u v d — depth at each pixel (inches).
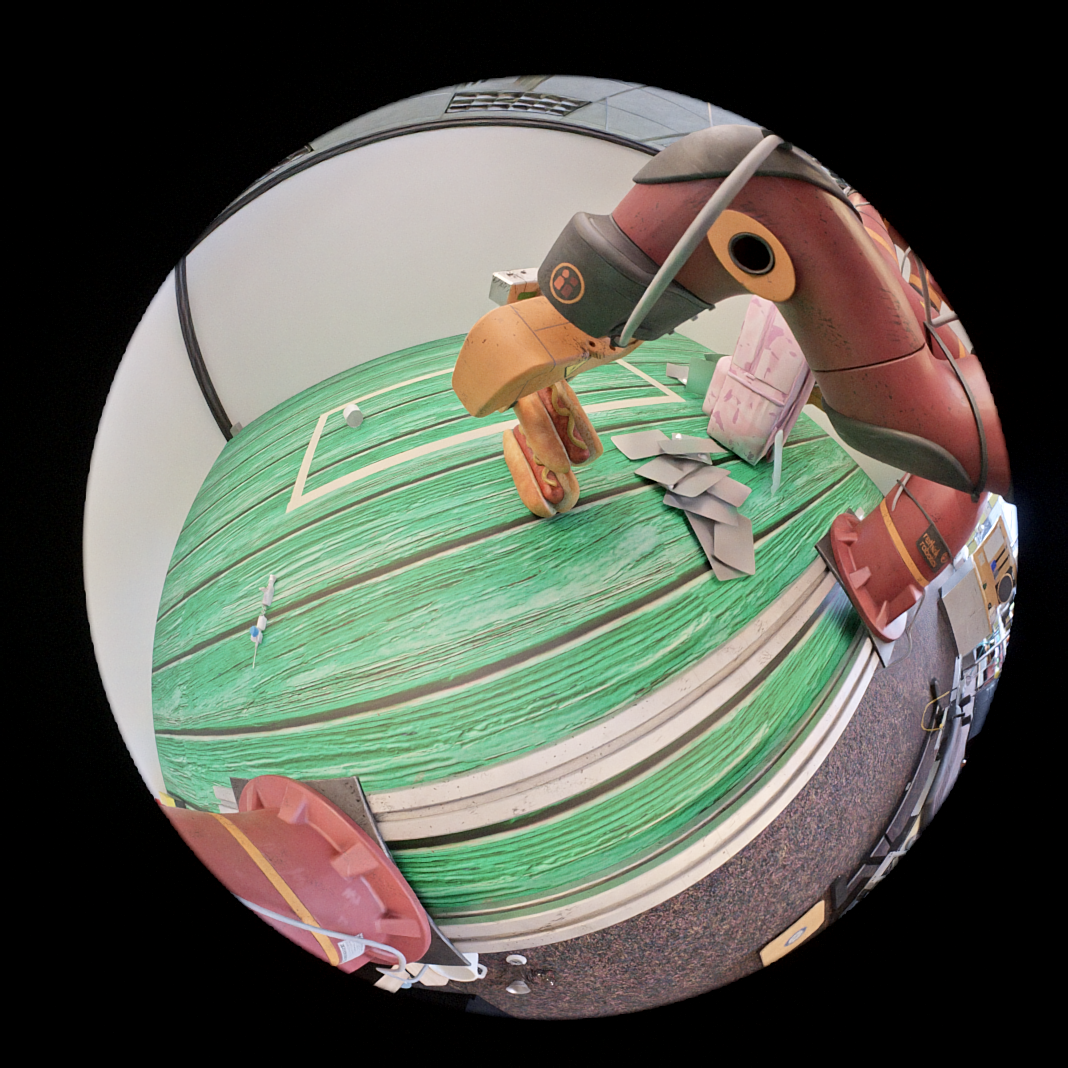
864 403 2.41
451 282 25.19
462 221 18.31
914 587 5.38
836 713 5.91
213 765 3.77
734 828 4.46
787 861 15.49
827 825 17.03
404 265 20.53
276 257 9.12
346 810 4.42
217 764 3.97
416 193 12.29
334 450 16.39
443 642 9.54
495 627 9.96
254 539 11.85
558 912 3.28
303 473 15.11
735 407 13.38
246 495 14.27
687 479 13.57
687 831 5.29
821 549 9.97
